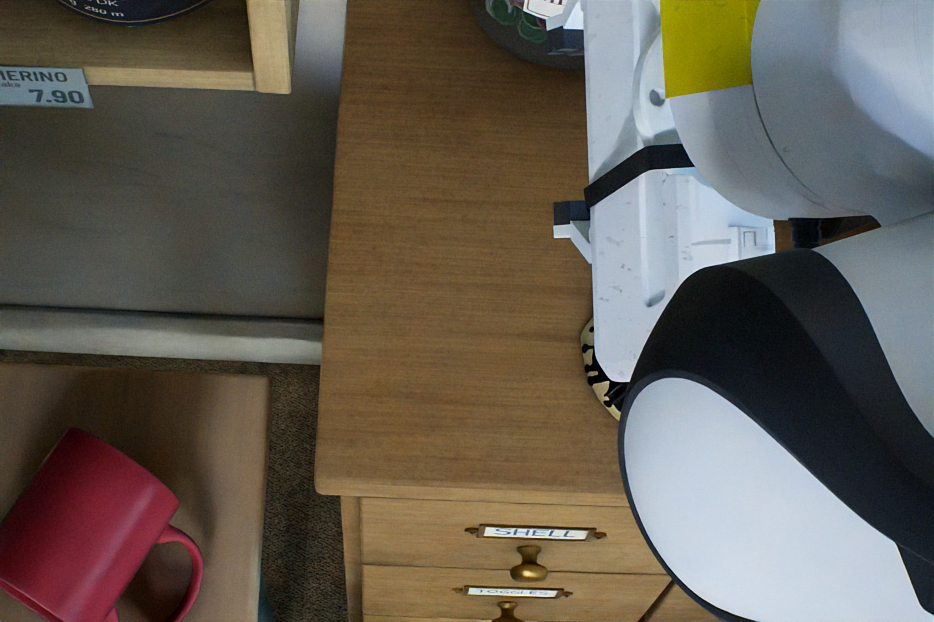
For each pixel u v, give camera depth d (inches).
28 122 50.50
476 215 31.55
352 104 32.37
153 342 67.67
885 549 12.82
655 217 21.42
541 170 32.06
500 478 29.39
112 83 30.61
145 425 37.05
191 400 37.39
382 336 30.36
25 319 65.54
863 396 13.16
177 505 34.64
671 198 20.82
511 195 31.78
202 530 36.13
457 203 31.62
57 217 57.11
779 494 13.47
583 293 31.03
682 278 20.67
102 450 33.43
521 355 30.41
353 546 36.88
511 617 38.45
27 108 49.65
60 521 32.72
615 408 29.82
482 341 30.47
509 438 29.72
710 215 20.49
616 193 22.15
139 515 33.51
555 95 32.81
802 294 13.96
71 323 65.84
